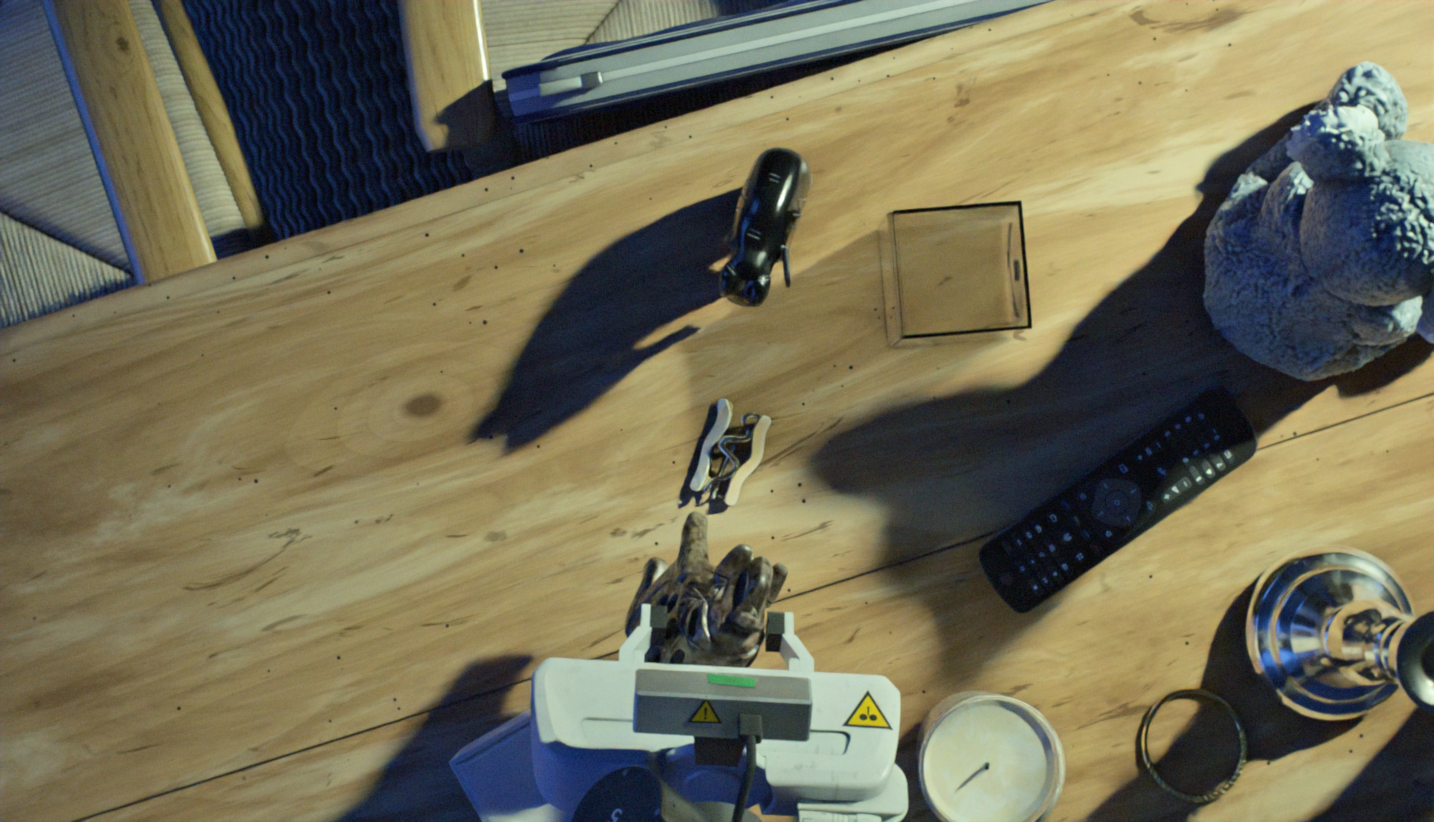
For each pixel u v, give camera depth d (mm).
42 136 1679
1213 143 1357
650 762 1129
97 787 1344
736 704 1093
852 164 1356
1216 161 1357
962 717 1267
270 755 1345
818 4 1375
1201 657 1349
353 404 1351
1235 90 1358
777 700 1093
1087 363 1353
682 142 1356
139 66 1420
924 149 1357
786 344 1353
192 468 1349
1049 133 1357
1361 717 1348
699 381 1352
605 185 1355
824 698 1174
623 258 1354
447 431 1351
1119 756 1347
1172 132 1357
